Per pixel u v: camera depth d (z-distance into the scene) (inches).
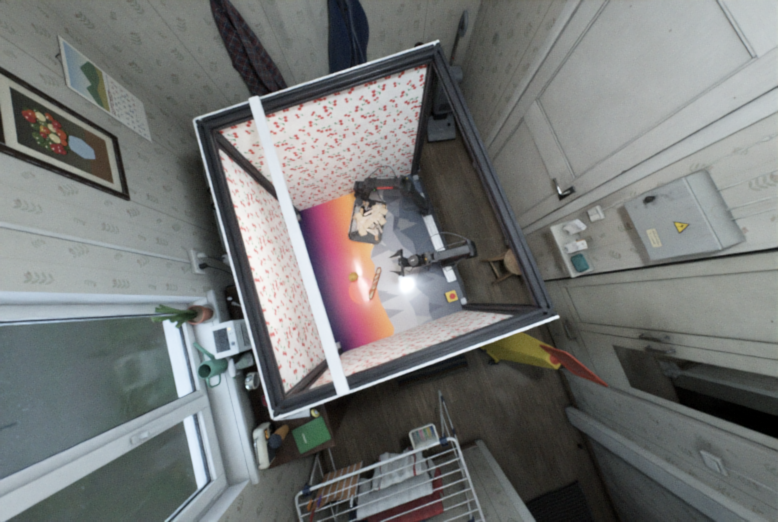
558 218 72.21
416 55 38.62
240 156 46.03
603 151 54.74
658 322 56.00
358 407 97.71
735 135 35.60
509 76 73.20
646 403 65.25
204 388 60.26
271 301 42.19
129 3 51.66
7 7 41.31
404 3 68.33
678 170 42.98
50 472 32.19
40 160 38.06
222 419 60.05
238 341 57.91
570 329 85.26
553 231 67.82
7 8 41.26
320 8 63.17
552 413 96.41
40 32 45.22
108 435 39.68
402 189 59.45
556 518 91.38
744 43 32.49
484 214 107.36
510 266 86.91
